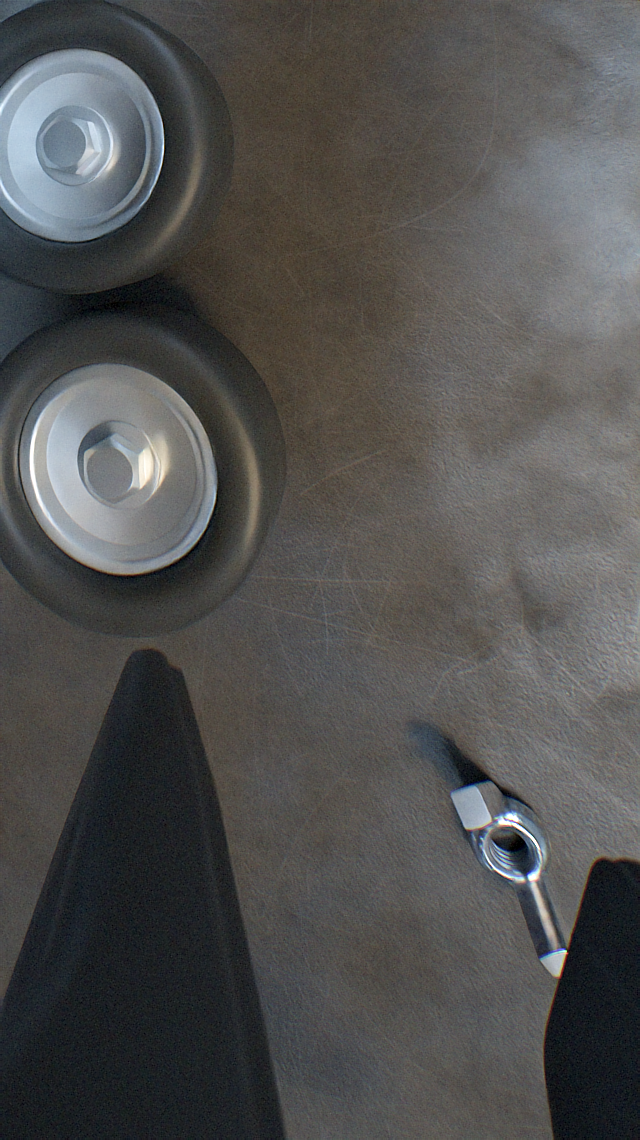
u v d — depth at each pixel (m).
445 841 0.180
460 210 0.191
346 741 0.189
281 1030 0.188
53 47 0.183
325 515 0.194
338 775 0.188
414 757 0.184
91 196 0.182
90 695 0.209
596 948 0.051
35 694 0.214
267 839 0.192
